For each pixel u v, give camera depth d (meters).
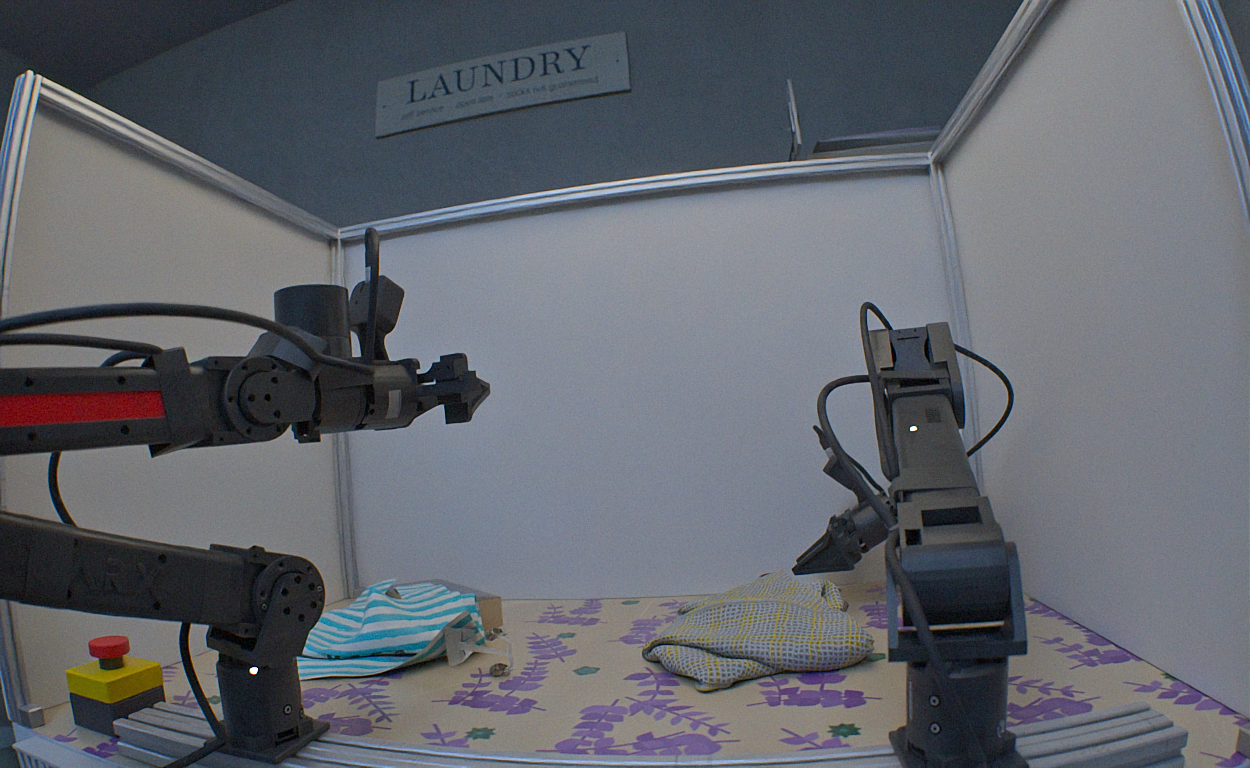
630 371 1.013
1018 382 0.744
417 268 1.091
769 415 0.971
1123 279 0.489
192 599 0.370
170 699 0.553
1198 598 0.388
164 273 0.719
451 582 0.960
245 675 0.397
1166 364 0.435
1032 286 0.680
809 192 0.984
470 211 1.060
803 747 0.445
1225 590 0.355
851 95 1.646
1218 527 0.368
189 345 0.760
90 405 0.328
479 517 1.040
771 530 0.958
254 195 0.874
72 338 0.316
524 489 1.030
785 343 0.975
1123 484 0.510
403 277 1.095
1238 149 0.296
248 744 0.389
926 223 0.948
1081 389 0.585
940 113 1.601
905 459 0.464
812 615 0.649
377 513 1.073
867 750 0.369
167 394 0.373
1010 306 0.749
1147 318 0.457
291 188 1.922
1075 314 0.585
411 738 0.502
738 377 0.984
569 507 1.015
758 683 0.588
